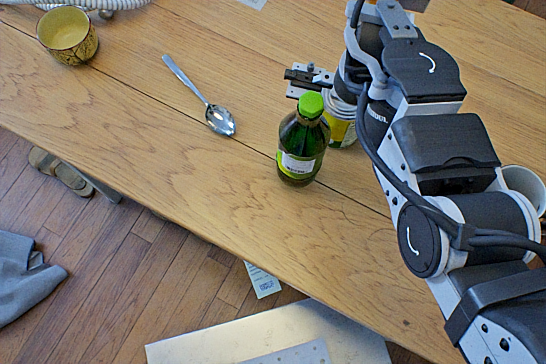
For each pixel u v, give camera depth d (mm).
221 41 765
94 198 1437
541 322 249
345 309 632
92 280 1358
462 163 337
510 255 315
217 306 1342
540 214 576
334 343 870
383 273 649
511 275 285
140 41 761
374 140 424
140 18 776
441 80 364
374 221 672
